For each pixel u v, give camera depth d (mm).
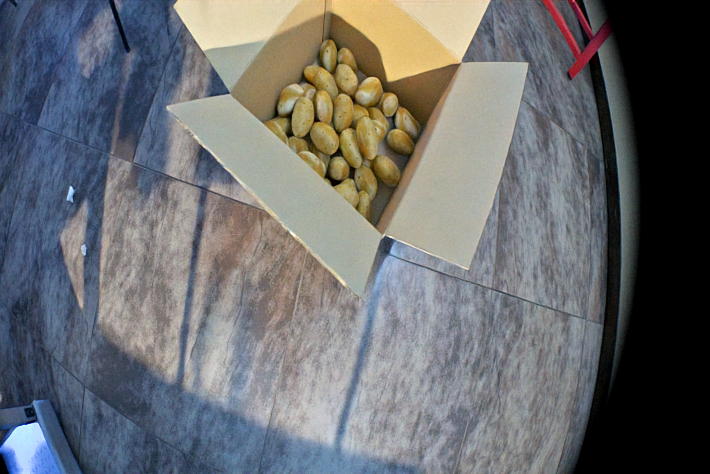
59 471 614
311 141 950
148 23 1071
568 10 1131
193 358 836
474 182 491
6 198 944
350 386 817
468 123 564
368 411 800
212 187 933
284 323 855
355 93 898
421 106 896
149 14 1081
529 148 949
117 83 1020
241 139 542
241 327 854
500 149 477
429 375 814
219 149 484
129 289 875
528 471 708
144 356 835
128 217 919
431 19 665
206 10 571
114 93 1012
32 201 938
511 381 790
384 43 831
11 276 878
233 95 672
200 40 581
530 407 763
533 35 1065
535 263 865
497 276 863
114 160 959
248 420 801
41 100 1029
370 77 889
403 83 888
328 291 870
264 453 781
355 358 832
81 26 1097
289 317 858
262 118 875
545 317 825
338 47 990
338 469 767
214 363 834
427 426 782
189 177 941
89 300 867
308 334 848
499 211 905
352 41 922
